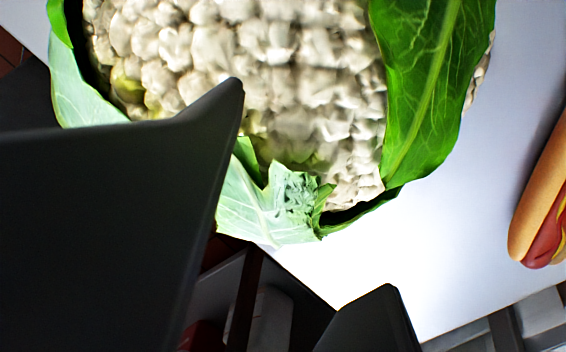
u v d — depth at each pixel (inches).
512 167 12.03
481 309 15.33
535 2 9.57
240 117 2.52
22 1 10.43
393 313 3.40
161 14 5.47
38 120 34.75
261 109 5.70
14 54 50.22
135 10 5.64
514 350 18.79
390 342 3.22
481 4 5.62
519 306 55.52
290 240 7.27
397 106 5.57
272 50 5.29
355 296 15.38
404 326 3.25
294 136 5.86
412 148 5.94
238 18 5.28
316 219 6.89
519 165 11.98
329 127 5.80
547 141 11.08
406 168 6.19
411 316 15.77
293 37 5.29
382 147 6.46
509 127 11.37
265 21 5.24
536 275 14.23
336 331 3.60
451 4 5.24
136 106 6.49
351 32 5.38
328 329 3.66
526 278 14.34
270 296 55.15
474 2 5.49
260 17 5.28
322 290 15.34
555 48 10.10
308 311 59.15
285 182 5.94
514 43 10.14
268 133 5.90
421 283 14.80
